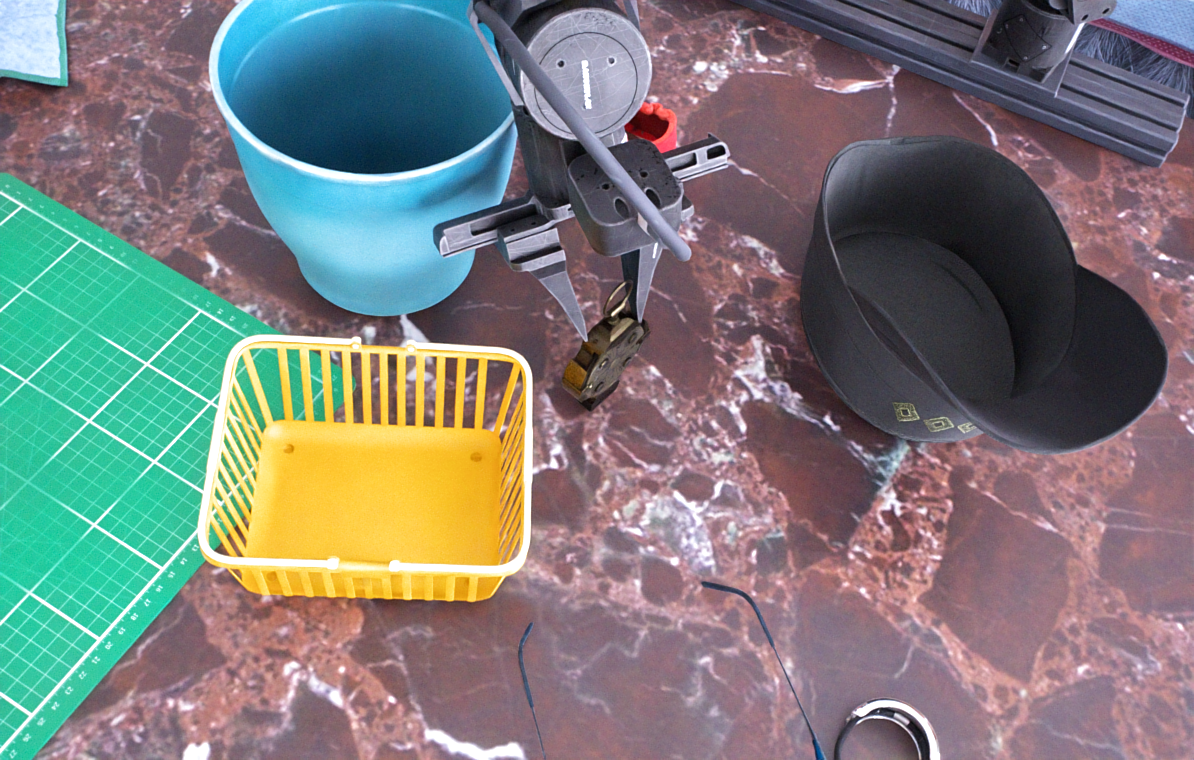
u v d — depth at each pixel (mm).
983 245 884
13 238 830
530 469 687
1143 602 778
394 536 742
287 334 815
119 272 824
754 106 975
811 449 812
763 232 907
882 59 1017
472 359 821
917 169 875
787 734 708
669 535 767
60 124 889
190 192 869
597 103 584
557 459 787
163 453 757
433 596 722
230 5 972
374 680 699
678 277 876
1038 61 960
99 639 692
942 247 918
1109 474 827
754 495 789
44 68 903
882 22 998
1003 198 851
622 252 618
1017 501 808
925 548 782
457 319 836
